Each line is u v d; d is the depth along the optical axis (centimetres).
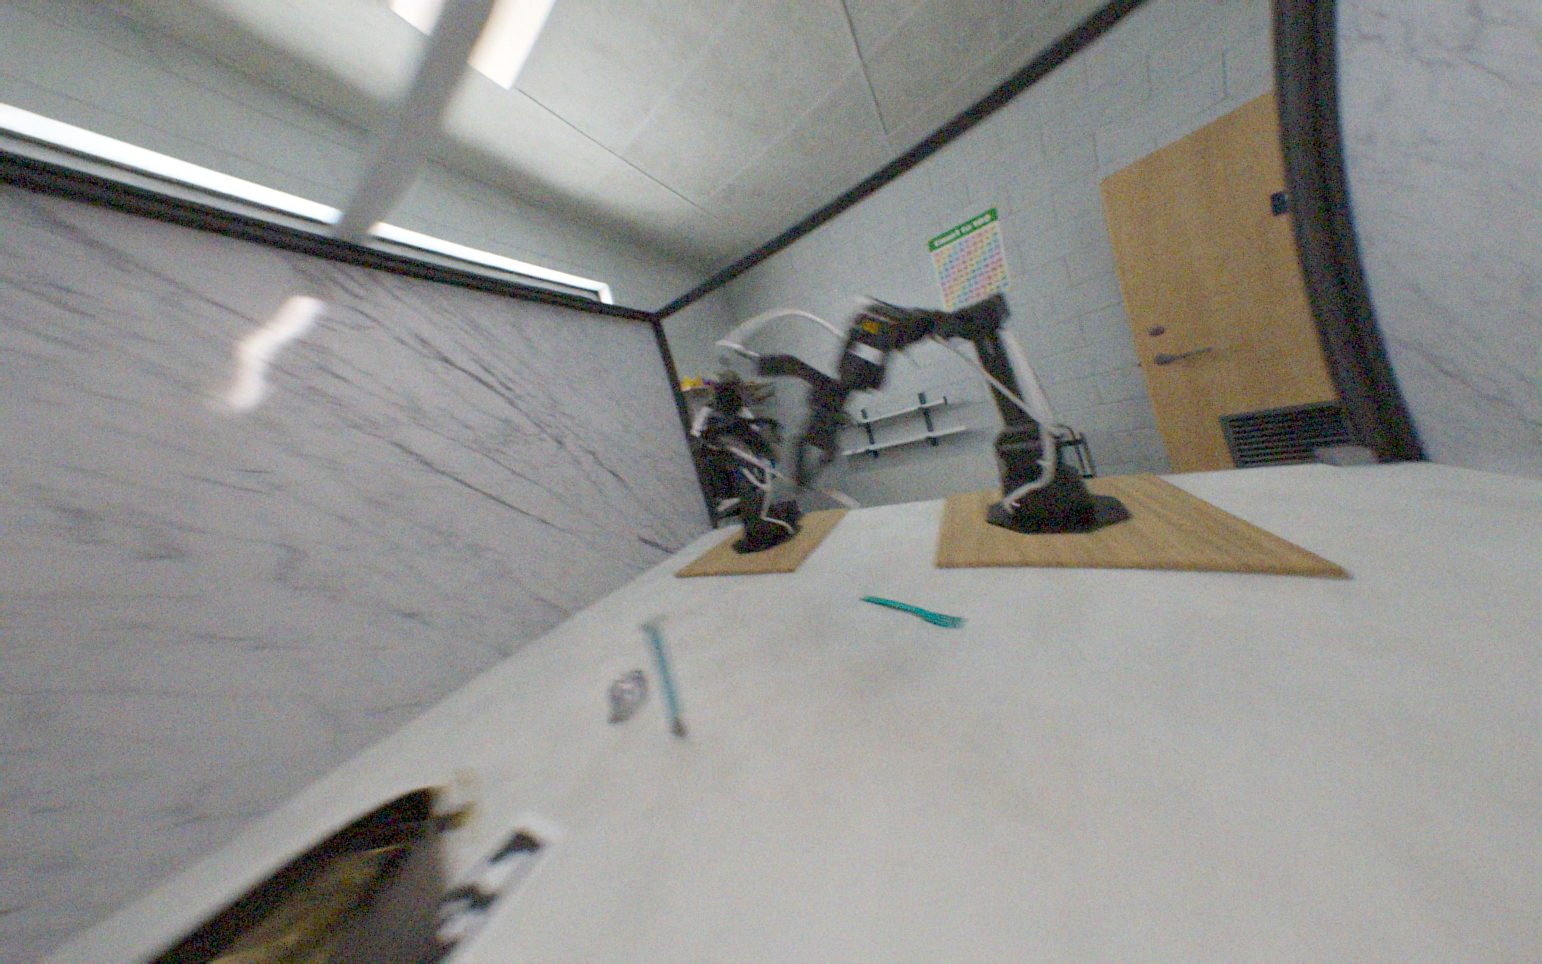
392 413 73.6
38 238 57.8
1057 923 23.4
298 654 61.5
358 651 65.2
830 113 207.8
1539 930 23.1
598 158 195.0
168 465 58.0
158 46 137.3
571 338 107.0
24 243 57.2
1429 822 26.1
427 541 73.1
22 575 52.0
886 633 49.1
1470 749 29.2
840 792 31.7
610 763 42.3
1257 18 194.6
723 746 39.3
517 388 91.7
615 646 68.3
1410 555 45.7
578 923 30.2
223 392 62.0
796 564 77.9
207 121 137.8
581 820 37.4
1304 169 64.3
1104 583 48.5
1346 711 31.4
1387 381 64.0
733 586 79.0
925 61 198.4
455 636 73.6
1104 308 225.8
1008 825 27.3
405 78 52.3
